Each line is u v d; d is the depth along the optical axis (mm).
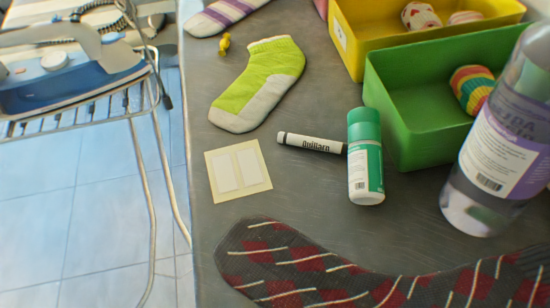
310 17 713
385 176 485
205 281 421
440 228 437
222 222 464
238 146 534
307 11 726
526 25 520
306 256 420
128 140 1775
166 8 876
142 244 1443
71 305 1321
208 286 417
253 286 406
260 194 484
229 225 460
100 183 1636
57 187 1640
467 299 379
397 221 446
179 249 1419
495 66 568
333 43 660
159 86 682
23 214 1569
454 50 530
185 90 616
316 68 623
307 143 512
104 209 1553
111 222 1513
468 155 370
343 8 644
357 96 576
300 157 515
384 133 497
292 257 421
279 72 611
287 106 575
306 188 484
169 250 1420
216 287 415
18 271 1415
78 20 620
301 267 413
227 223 462
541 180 337
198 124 567
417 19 618
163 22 816
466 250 418
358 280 401
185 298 1306
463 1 668
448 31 537
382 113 488
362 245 432
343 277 403
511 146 319
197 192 493
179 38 710
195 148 539
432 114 538
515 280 387
